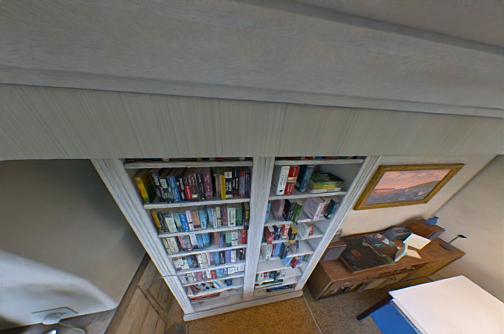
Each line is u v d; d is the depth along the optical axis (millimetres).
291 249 1276
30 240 484
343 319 1612
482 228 1635
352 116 413
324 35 222
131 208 664
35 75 247
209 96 312
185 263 1042
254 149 413
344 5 185
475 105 441
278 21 201
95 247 646
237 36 216
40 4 168
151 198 697
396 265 1534
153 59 246
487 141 586
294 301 1745
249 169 764
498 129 558
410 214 1897
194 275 1146
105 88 274
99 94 286
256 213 838
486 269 1624
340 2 181
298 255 1244
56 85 259
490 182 1571
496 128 553
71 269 547
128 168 586
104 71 251
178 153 379
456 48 255
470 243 1722
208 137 371
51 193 582
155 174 623
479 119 511
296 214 892
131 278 837
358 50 247
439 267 1874
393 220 1901
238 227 886
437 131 505
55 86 261
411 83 349
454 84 365
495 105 454
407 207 1781
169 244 886
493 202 1559
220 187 727
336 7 189
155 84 283
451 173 1508
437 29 224
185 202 713
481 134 556
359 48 243
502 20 197
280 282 1532
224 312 1604
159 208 760
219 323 1533
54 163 632
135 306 958
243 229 926
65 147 324
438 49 257
